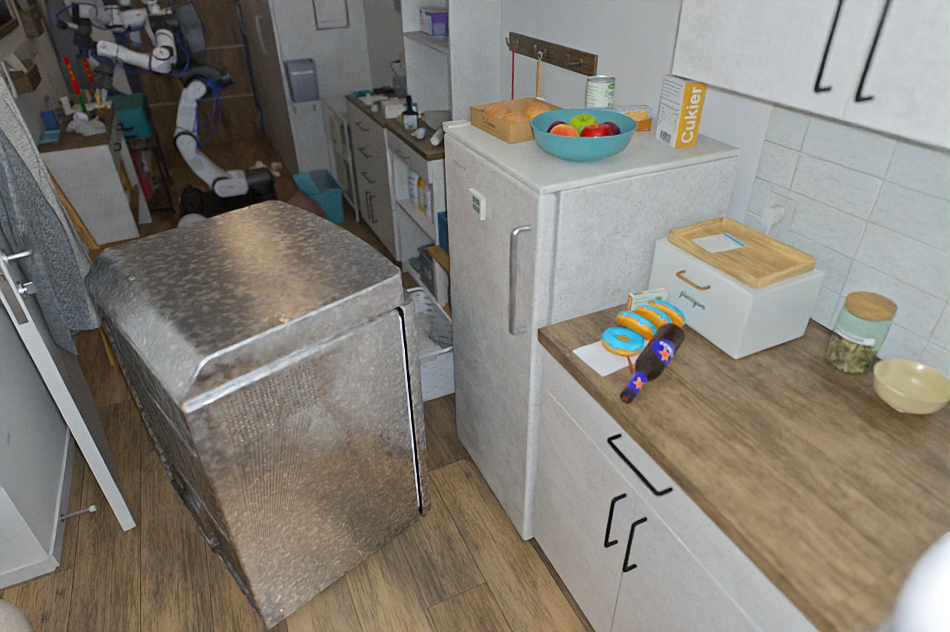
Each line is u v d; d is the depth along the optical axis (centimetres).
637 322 133.5
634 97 185.4
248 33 527.2
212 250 168.3
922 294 121.1
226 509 144.2
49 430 222.2
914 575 89.4
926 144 113.6
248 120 574.6
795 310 133.3
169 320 138.9
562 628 175.5
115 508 199.5
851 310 122.7
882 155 121.5
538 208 131.5
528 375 158.3
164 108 540.5
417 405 178.3
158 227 418.0
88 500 218.5
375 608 181.8
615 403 122.4
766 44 103.1
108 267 163.9
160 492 220.9
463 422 223.1
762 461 108.6
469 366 200.7
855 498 101.3
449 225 184.8
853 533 95.6
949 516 98.0
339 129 413.1
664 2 164.9
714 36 112.6
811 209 139.0
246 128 577.4
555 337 142.3
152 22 326.1
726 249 139.7
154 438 206.4
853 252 132.2
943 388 118.0
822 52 94.6
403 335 165.0
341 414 157.9
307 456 155.6
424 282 328.8
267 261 162.1
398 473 185.1
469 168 160.1
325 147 447.8
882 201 123.7
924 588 20.1
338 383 152.8
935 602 19.3
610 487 136.4
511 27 241.3
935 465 107.0
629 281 154.0
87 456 185.9
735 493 102.7
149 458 235.3
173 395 128.9
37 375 225.1
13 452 187.5
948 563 19.3
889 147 119.9
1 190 164.6
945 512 98.6
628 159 142.1
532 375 156.9
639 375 123.9
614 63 189.9
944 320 118.5
